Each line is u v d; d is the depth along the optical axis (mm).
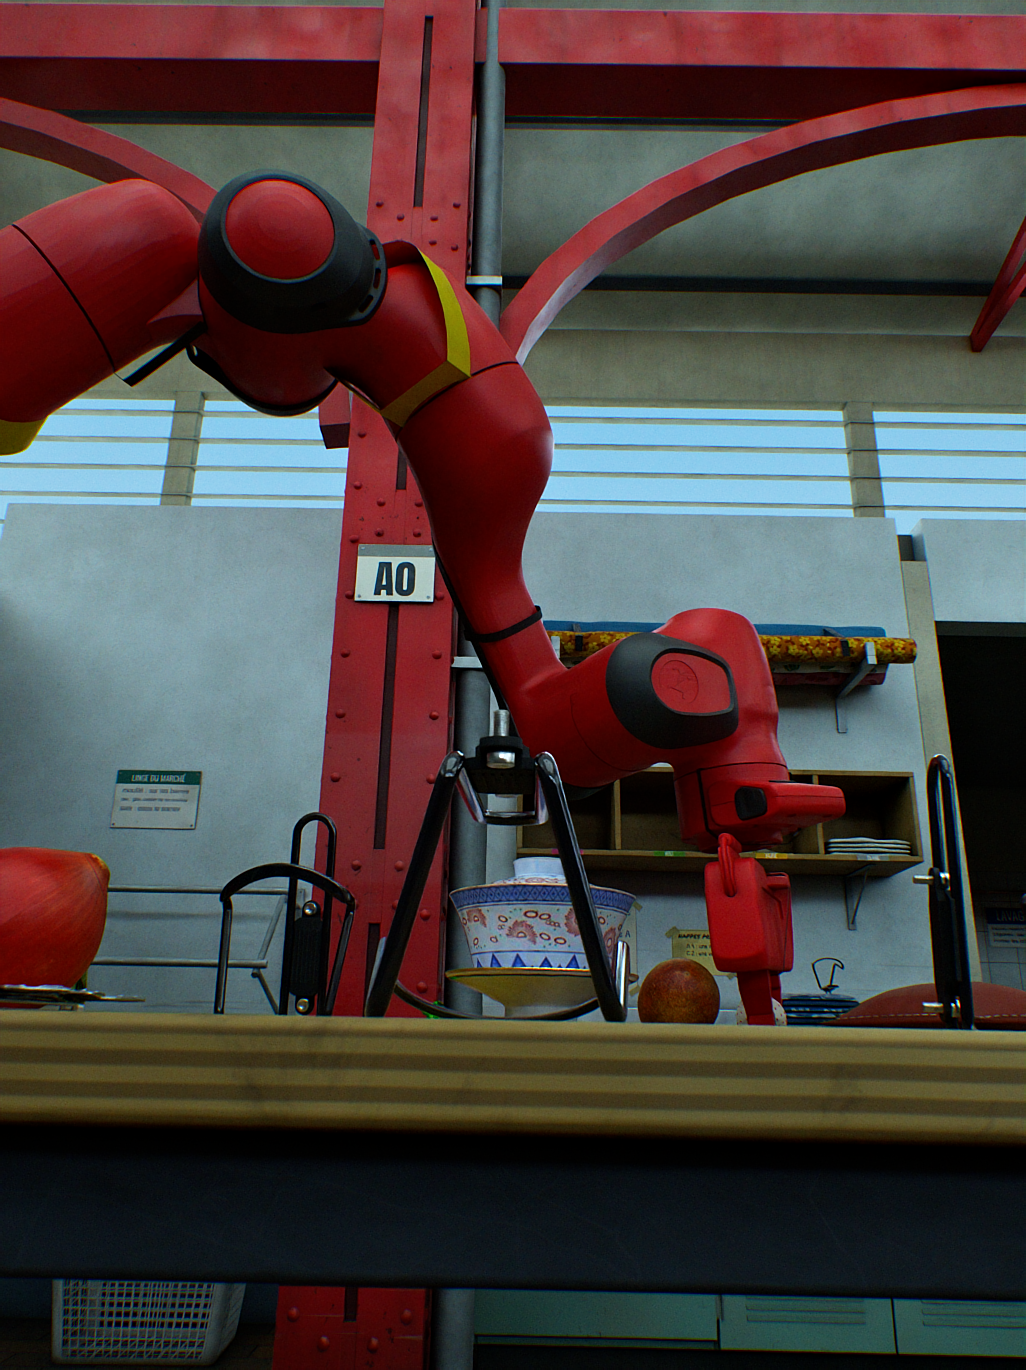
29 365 663
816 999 2834
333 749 2452
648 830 3545
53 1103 202
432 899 2332
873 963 3401
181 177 3168
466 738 2510
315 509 3986
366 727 2470
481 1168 217
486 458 713
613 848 3291
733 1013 3318
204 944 3433
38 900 414
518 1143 219
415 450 735
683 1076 203
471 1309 2118
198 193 3147
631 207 3120
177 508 3991
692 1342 2529
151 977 3398
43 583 3885
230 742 3670
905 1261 210
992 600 3842
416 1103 202
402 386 719
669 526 3954
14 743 3673
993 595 3849
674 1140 224
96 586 3880
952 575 3878
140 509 3990
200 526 3964
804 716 3692
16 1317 3059
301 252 640
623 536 3940
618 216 3109
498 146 3162
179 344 724
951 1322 2521
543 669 825
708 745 748
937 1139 200
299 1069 204
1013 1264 210
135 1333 2913
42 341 661
